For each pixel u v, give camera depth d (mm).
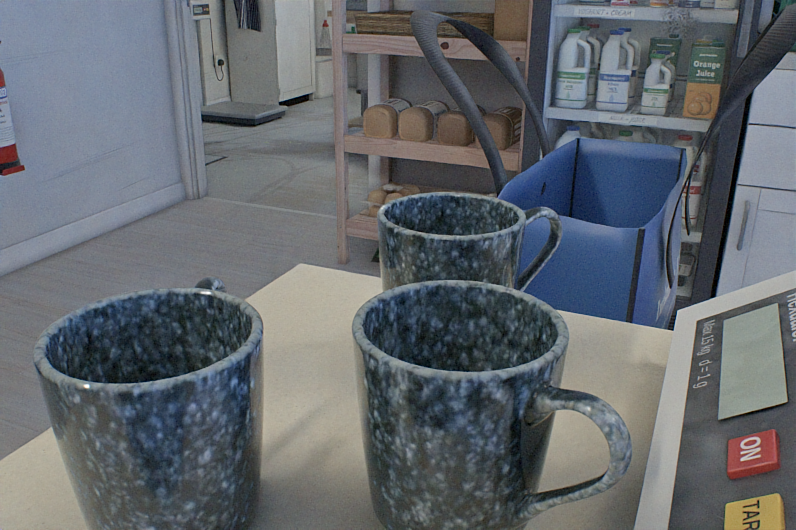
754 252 2059
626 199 818
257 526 313
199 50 5617
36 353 261
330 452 362
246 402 272
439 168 3079
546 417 263
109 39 3082
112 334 308
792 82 1872
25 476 342
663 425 319
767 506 231
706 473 270
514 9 2333
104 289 2651
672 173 795
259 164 4371
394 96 3050
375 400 271
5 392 1997
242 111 5514
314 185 3950
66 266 2855
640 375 433
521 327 313
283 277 569
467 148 2511
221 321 313
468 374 249
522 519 279
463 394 251
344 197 2781
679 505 261
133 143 3312
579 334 482
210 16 5772
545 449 285
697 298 2165
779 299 374
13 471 345
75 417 248
